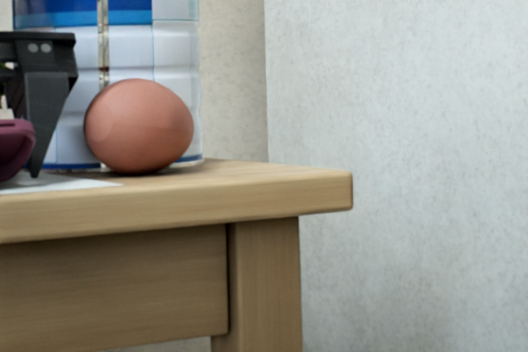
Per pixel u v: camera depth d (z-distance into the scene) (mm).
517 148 1098
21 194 755
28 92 819
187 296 836
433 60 1198
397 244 1247
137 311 819
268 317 850
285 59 1426
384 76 1265
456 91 1169
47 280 793
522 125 1093
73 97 907
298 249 864
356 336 1307
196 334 837
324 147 1358
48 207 759
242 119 1512
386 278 1262
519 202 1096
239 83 1512
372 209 1283
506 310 1111
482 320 1138
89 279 805
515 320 1101
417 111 1219
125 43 911
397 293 1247
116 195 779
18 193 761
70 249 801
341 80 1330
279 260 856
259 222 851
